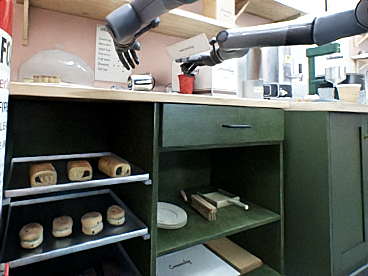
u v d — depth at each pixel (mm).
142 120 776
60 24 1009
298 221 980
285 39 551
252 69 1309
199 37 906
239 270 952
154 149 700
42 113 945
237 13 1540
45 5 940
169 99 704
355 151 1021
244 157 1144
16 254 576
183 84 933
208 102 777
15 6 931
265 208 1031
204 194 1173
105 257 821
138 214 765
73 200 918
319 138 927
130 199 828
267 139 920
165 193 1178
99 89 604
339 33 468
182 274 902
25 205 858
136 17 497
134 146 822
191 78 927
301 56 1855
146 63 1199
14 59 920
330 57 1328
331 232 882
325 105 914
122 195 896
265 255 1019
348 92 1103
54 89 552
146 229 688
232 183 1201
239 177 1164
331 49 1334
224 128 814
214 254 1034
